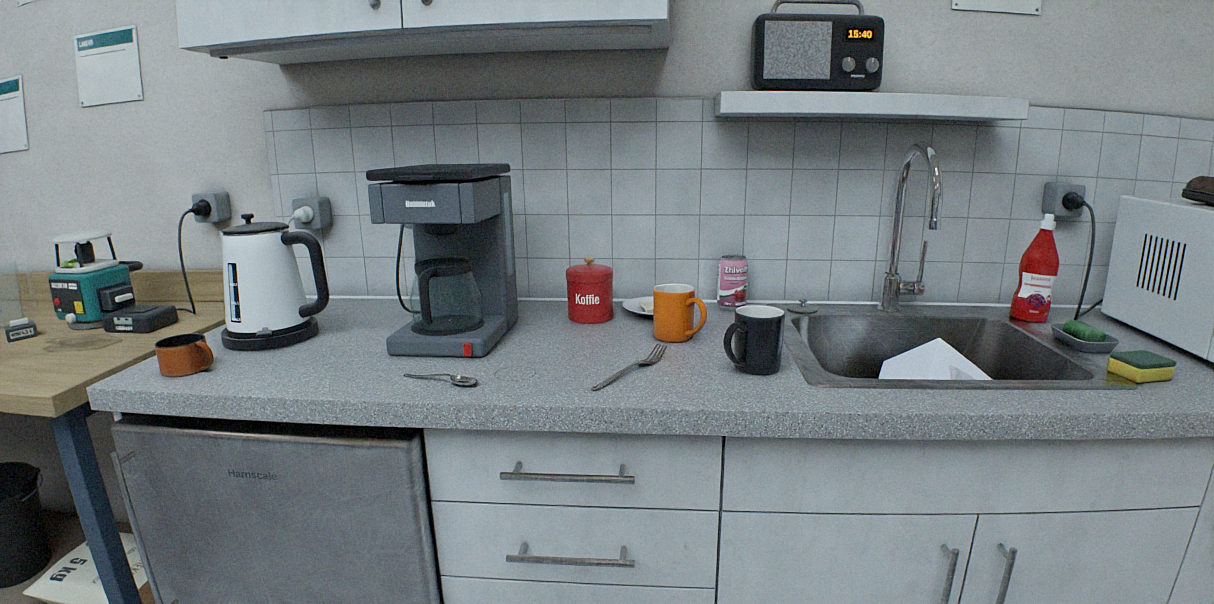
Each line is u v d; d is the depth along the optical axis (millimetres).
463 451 956
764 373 990
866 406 873
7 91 1424
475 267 1197
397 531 958
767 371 989
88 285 1255
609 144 1370
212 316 1391
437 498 982
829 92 1159
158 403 929
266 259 1112
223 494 966
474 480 969
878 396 907
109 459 1717
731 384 956
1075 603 962
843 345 1338
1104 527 921
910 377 1137
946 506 927
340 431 947
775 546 965
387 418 905
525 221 1430
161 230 1506
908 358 1182
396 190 1005
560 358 1075
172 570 1023
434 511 990
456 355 1079
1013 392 912
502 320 1191
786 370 1013
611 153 1375
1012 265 1380
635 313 1356
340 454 927
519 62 1344
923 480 917
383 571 982
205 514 981
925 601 976
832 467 921
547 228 1431
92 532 1054
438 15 1018
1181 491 896
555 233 1432
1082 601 961
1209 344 984
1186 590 945
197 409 926
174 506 982
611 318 1308
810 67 1208
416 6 1016
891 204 1363
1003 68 1275
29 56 1400
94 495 1046
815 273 1417
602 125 1360
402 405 897
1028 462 899
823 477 927
